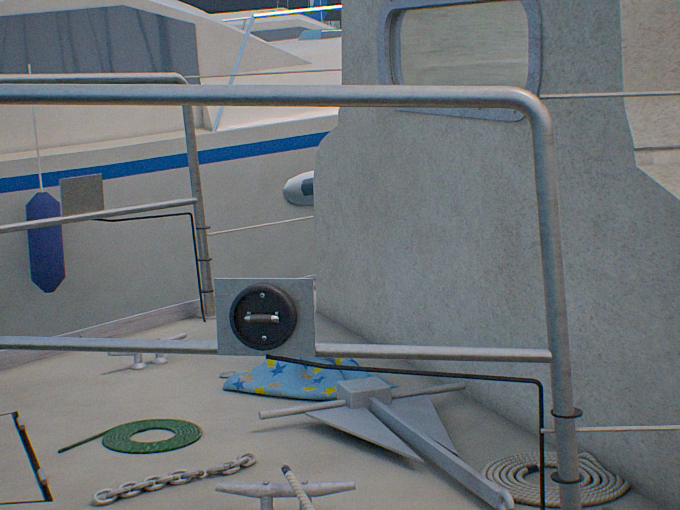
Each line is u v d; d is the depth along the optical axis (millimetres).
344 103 1352
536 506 1704
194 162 2882
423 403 2117
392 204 2494
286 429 2083
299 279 1393
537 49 1885
